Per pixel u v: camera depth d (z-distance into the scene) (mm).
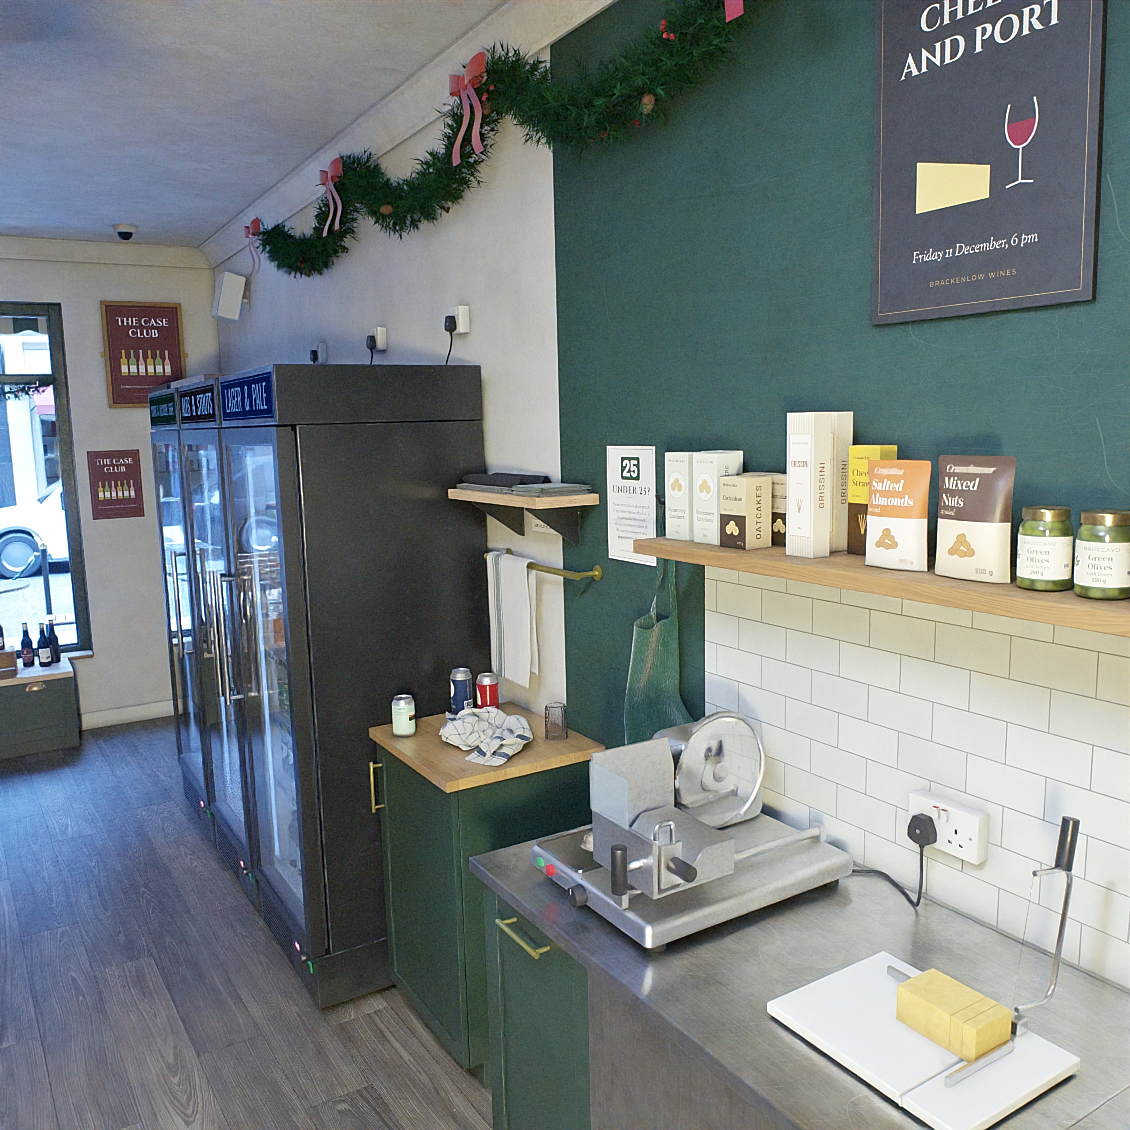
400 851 2918
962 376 1671
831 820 2022
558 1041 1860
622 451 2546
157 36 2784
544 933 1849
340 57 2993
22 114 3418
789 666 2085
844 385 1896
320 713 2920
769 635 2129
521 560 2896
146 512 6125
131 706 6195
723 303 2167
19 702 5512
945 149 1639
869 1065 1317
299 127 3683
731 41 2050
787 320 2007
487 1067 2680
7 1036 2957
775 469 2079
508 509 3010
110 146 3843
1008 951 1626
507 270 2975
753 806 2027
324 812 2961
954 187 1632
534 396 2910
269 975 3273
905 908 1781
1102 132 1424
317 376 2804
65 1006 3112
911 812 1799
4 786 5100
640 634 2339
